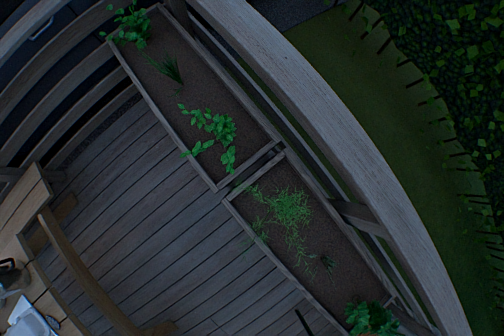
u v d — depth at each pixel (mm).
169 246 1249
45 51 530
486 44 579
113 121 1285
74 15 601
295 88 429
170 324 1153
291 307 1289
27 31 375
